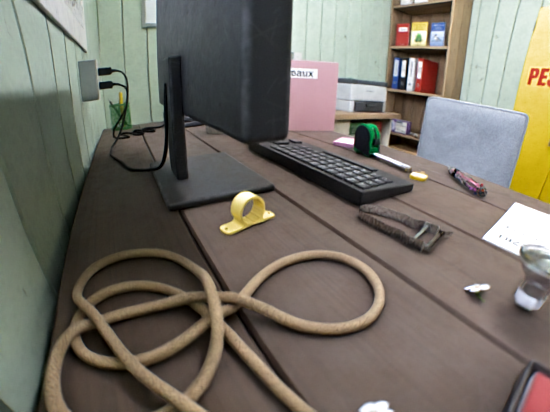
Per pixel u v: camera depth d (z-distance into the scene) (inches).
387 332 7.21
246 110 8.00
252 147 25.10
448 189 17.72
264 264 10.12
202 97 11.25
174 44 14.75
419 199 15.96
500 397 5.03
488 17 66.53
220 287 9.01
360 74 88.44
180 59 13.74
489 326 7.01
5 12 7.93
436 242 11.09
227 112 9.02
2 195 6.58
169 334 6.97
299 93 33.22
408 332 7.15
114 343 5.76
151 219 12.93
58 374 4.99
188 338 6.38
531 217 13.77
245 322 7.71
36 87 10.60
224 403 5.29
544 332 6.56
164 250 10.09
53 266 9.85
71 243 10.57
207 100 10.71
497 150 36.01
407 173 20.54
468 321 7.35
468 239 11.74
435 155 43.80
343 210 14.37
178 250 10.70
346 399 5.42
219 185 15.90
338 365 6.29
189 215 13.44
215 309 6.80
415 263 10.18
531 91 51.54
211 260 10.24
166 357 6.06
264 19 7.05
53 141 13.01
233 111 8.56
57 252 10.82
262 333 7.24
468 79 77.87
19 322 5.99
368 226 12.86
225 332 6.86
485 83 73.30
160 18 18.26
